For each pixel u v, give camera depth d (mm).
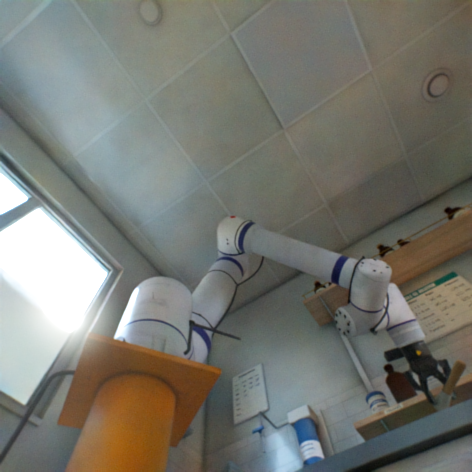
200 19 1637
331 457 710
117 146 1895
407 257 1652
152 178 1997
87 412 559
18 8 1577
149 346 540
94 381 525
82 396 539
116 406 465
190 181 2022
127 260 2024
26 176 1650
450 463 585
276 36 1679
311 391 1572
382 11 1675
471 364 1254
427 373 928
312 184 2084
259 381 1798
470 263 1619
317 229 2238
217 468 1530
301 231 2237
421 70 1815
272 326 2113
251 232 1162
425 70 1817
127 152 1915
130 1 1587
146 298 693
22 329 1219
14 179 1605
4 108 1765
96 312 1580
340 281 959
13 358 1133
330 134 1944
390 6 1668
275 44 1695
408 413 1117
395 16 1689
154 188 2028
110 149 1900
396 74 1815
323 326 1856
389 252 1757
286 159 1998
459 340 1348
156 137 1887
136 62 1705
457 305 1473
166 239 2197
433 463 597
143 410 469
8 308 1216
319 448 1258
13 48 1647
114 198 2040
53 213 1705
